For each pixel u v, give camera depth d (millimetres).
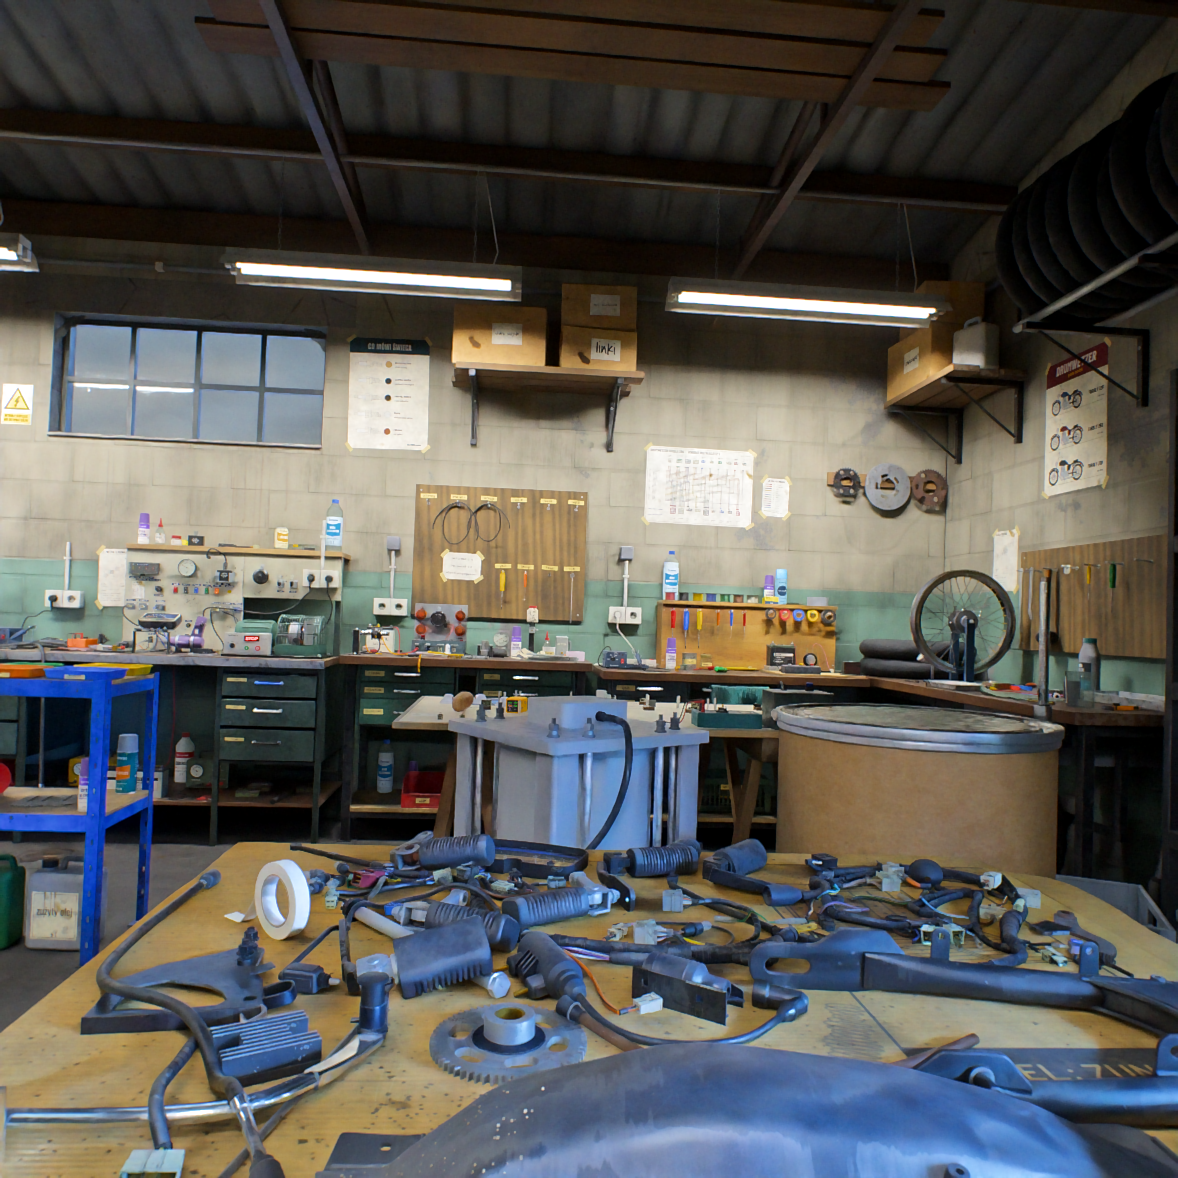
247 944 845
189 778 4240
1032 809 1644
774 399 4875
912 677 4325
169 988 813
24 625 4522
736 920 1045
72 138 3719
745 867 1217
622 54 3036
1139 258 2725
